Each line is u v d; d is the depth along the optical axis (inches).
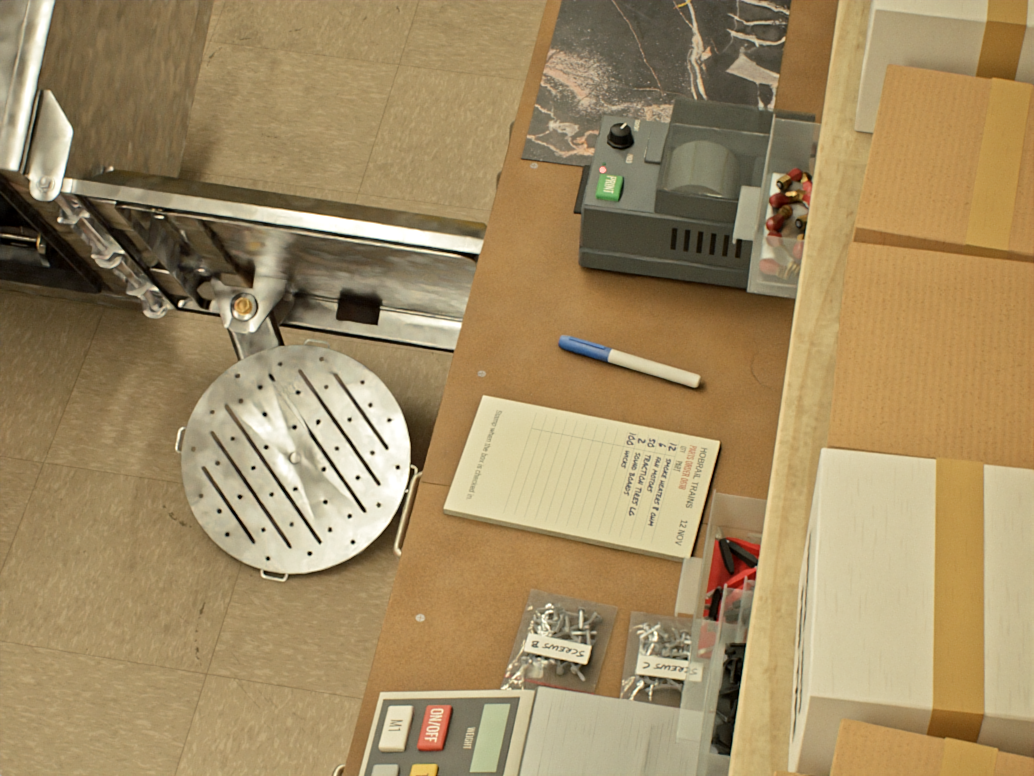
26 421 142.38
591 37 107.40
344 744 127.61
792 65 106.11
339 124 158.66
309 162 156.36
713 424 92.83
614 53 106.69
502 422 92.66
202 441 136.06
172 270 133.99
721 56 106.48
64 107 125.38
